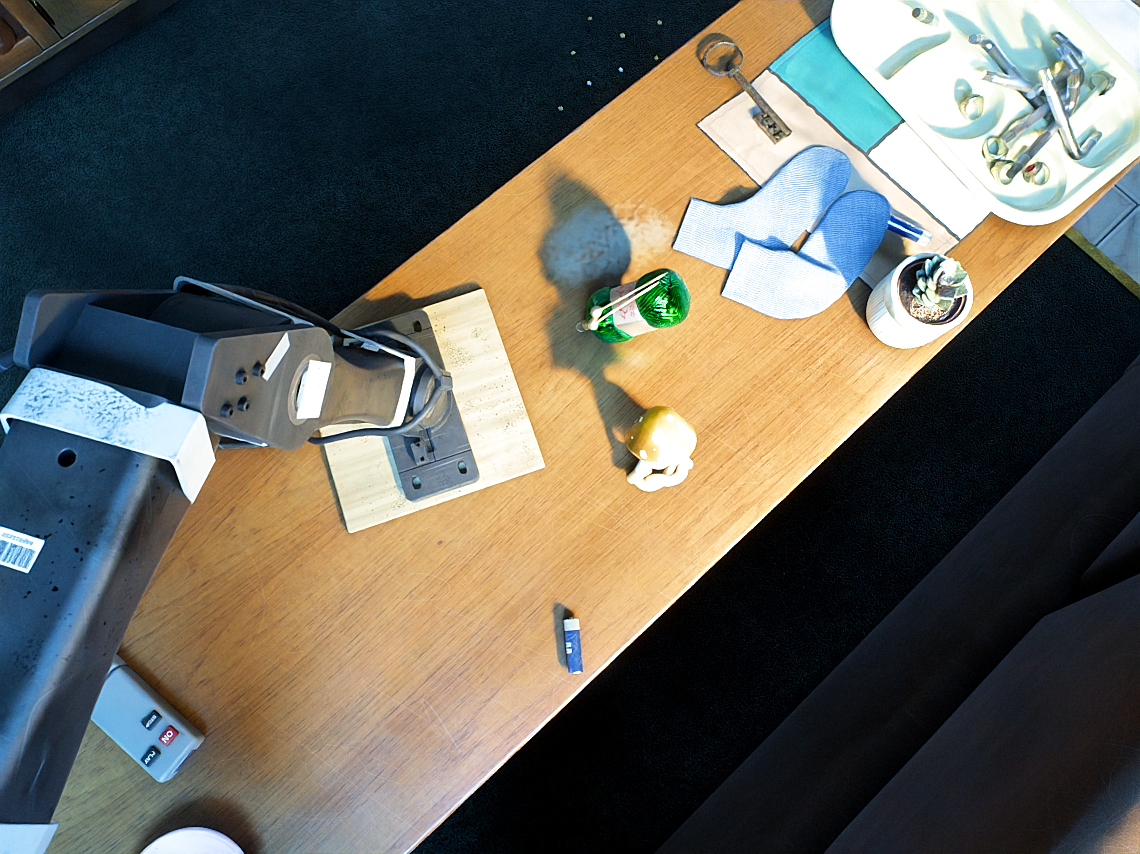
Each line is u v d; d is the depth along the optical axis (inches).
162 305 13.95
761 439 29.93
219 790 26.65
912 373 30.68
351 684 27.55
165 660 27.68
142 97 66.78
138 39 68.21
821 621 56.65
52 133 65.82
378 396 20.85
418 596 28.33
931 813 28.02
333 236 63.77
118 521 10.73
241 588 28.32
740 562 57.63
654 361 30.66
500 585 28.46
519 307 31.15
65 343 11.96
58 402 10.86
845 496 58.94
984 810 24.04
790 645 56.21
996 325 62.51
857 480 59.26
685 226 31.98
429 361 24.01
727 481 29.51
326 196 64.66
